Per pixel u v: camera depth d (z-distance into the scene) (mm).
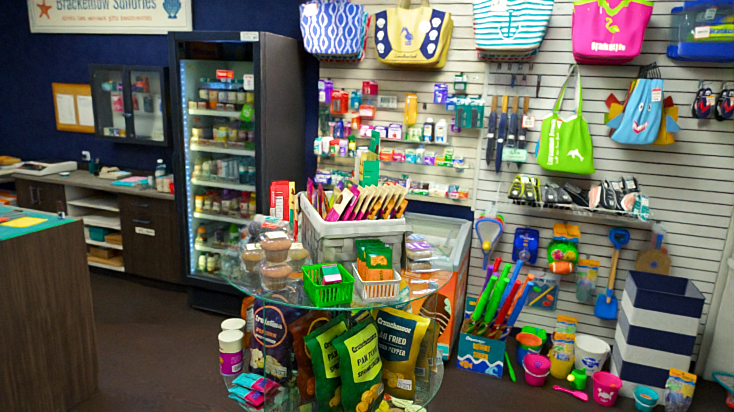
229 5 3825
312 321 1445
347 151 3619
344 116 3688
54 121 4734
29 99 4781
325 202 1519
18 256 2247
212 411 2663
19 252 2250
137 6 4094
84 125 4598
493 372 3114
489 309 2969
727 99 2722
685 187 3030
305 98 3784
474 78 3308
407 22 3066
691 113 2932
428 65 3226
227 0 3821
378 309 1526
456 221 3510
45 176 4358
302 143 3784
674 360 2826
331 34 3297
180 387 2858
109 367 3022
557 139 2933
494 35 2908
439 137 3366
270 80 3218
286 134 3519
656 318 2808
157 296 4043
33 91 4739
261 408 1408
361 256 1360
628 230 3196
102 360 3093
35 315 2364
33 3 4468
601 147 3151
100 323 3556
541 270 3446
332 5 3269
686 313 2748
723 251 3034
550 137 2963
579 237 3309
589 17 2760
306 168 3918
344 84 3631
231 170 3582
